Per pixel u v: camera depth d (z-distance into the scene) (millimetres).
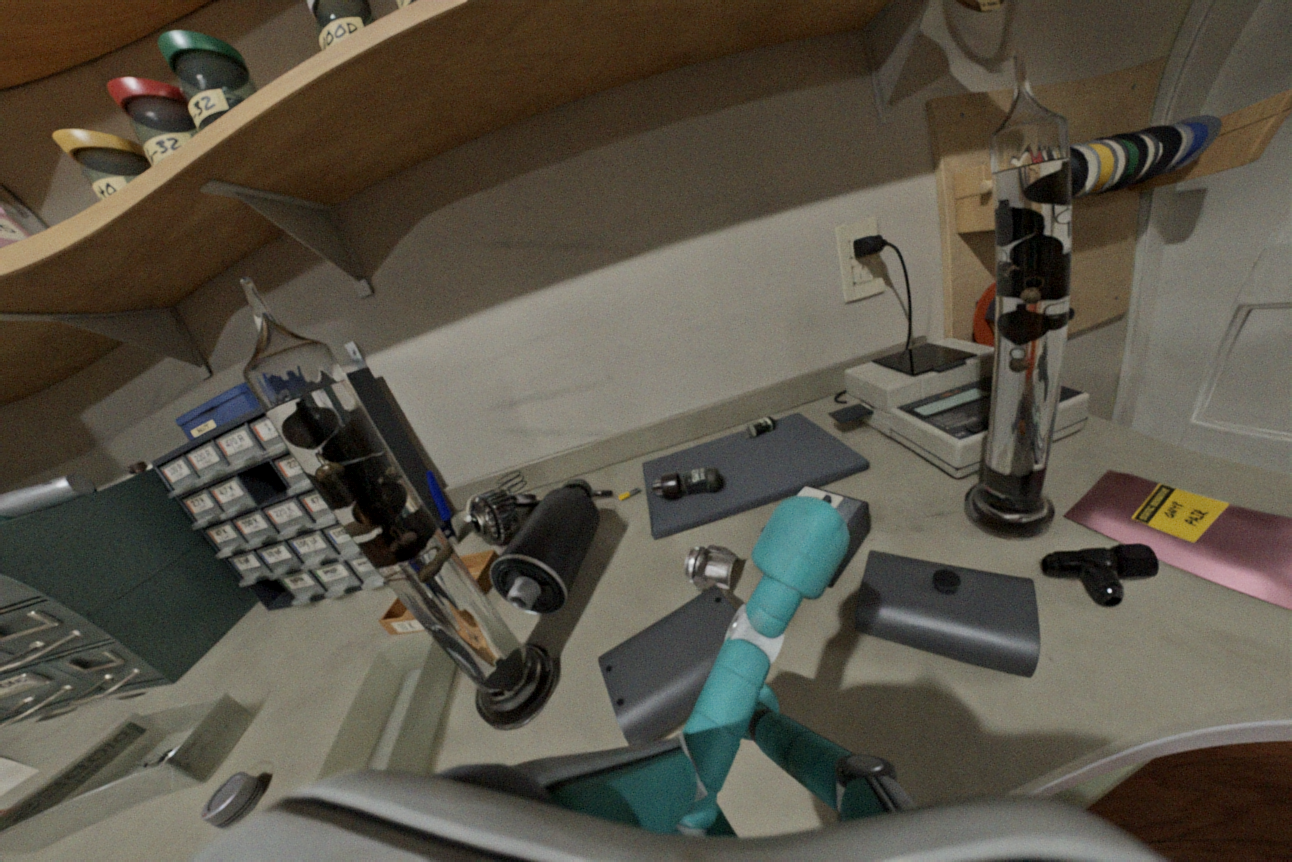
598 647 275
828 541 89
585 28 284
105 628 300
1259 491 172
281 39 341
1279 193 383
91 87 334
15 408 476
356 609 411
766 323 525
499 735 225
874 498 327
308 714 271
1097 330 562
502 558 298
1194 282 467
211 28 325
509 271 476
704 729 75
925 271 508
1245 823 421
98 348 422
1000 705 150
